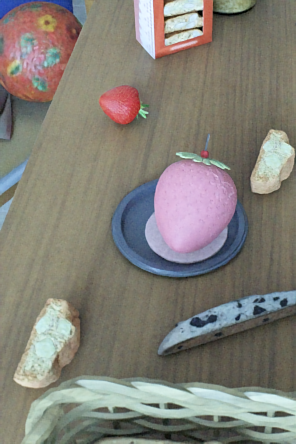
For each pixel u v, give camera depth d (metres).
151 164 0.678
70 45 1.158
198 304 0.544
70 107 0.752
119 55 0.830
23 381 0.463
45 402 0.397
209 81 0.785
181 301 0.547
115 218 0.611
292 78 0.787
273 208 0.627
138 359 0.504
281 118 0.730
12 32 1.141
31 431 0.381
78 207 0.633
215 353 0.507
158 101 0.757
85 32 0.873
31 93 1.169
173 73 0.799
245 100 0.756
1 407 0.470
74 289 0.558
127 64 0.815
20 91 1.169
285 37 0.856
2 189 1.107
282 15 0.898
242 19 0.891
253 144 0.698
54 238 0.603
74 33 1.170
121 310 0.541
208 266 0.566
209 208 0.557
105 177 0.664
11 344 0.514
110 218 0.621
